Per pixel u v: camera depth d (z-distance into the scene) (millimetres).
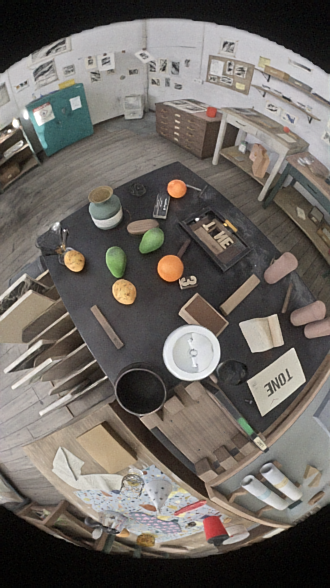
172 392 456
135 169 2030
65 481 357
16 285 641
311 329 513
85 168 2073
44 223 1776
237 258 620
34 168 2157
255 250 651
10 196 1990
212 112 1498
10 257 1646
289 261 487
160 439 450
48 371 724
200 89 1658
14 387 592
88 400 944
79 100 1614
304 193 1747
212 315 509
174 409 403
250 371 518
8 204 1932
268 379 506
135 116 2541
